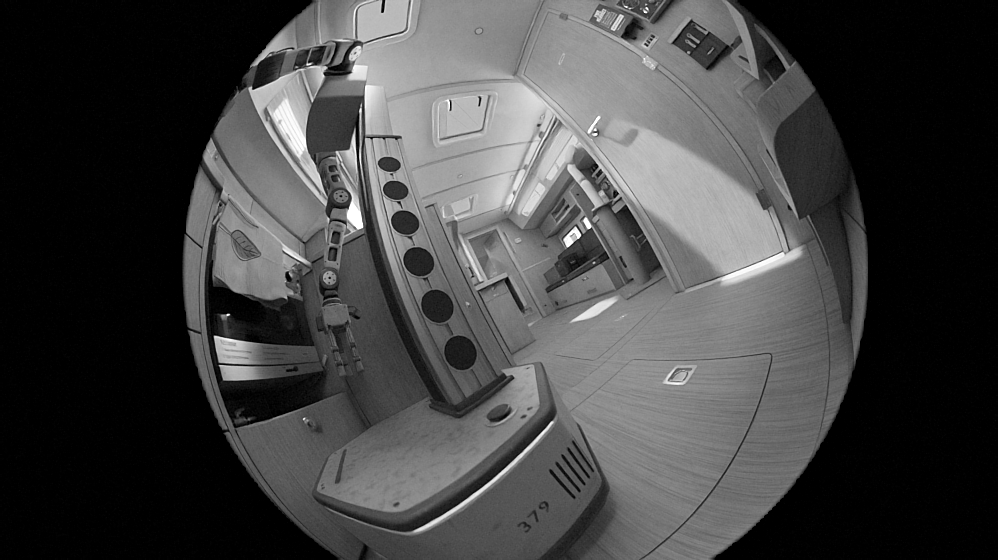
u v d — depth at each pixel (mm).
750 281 505
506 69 1184
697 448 190
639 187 968
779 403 109
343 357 415
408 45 637
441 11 489
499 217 3916
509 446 155
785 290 288
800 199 87
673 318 767
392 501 82
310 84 405
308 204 896
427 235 398
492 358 366
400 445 214
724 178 555
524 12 677
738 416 176
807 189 68
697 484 120
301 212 873
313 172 807
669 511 104
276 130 336
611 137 957
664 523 86
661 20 297
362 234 676
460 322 360
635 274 1744
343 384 502
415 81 940
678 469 176
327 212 518
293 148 536
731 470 94
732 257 647
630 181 999
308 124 294
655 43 425
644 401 425
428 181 2052
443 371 300
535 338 2196
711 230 707
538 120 1960
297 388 406
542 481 148
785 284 302
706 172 619
